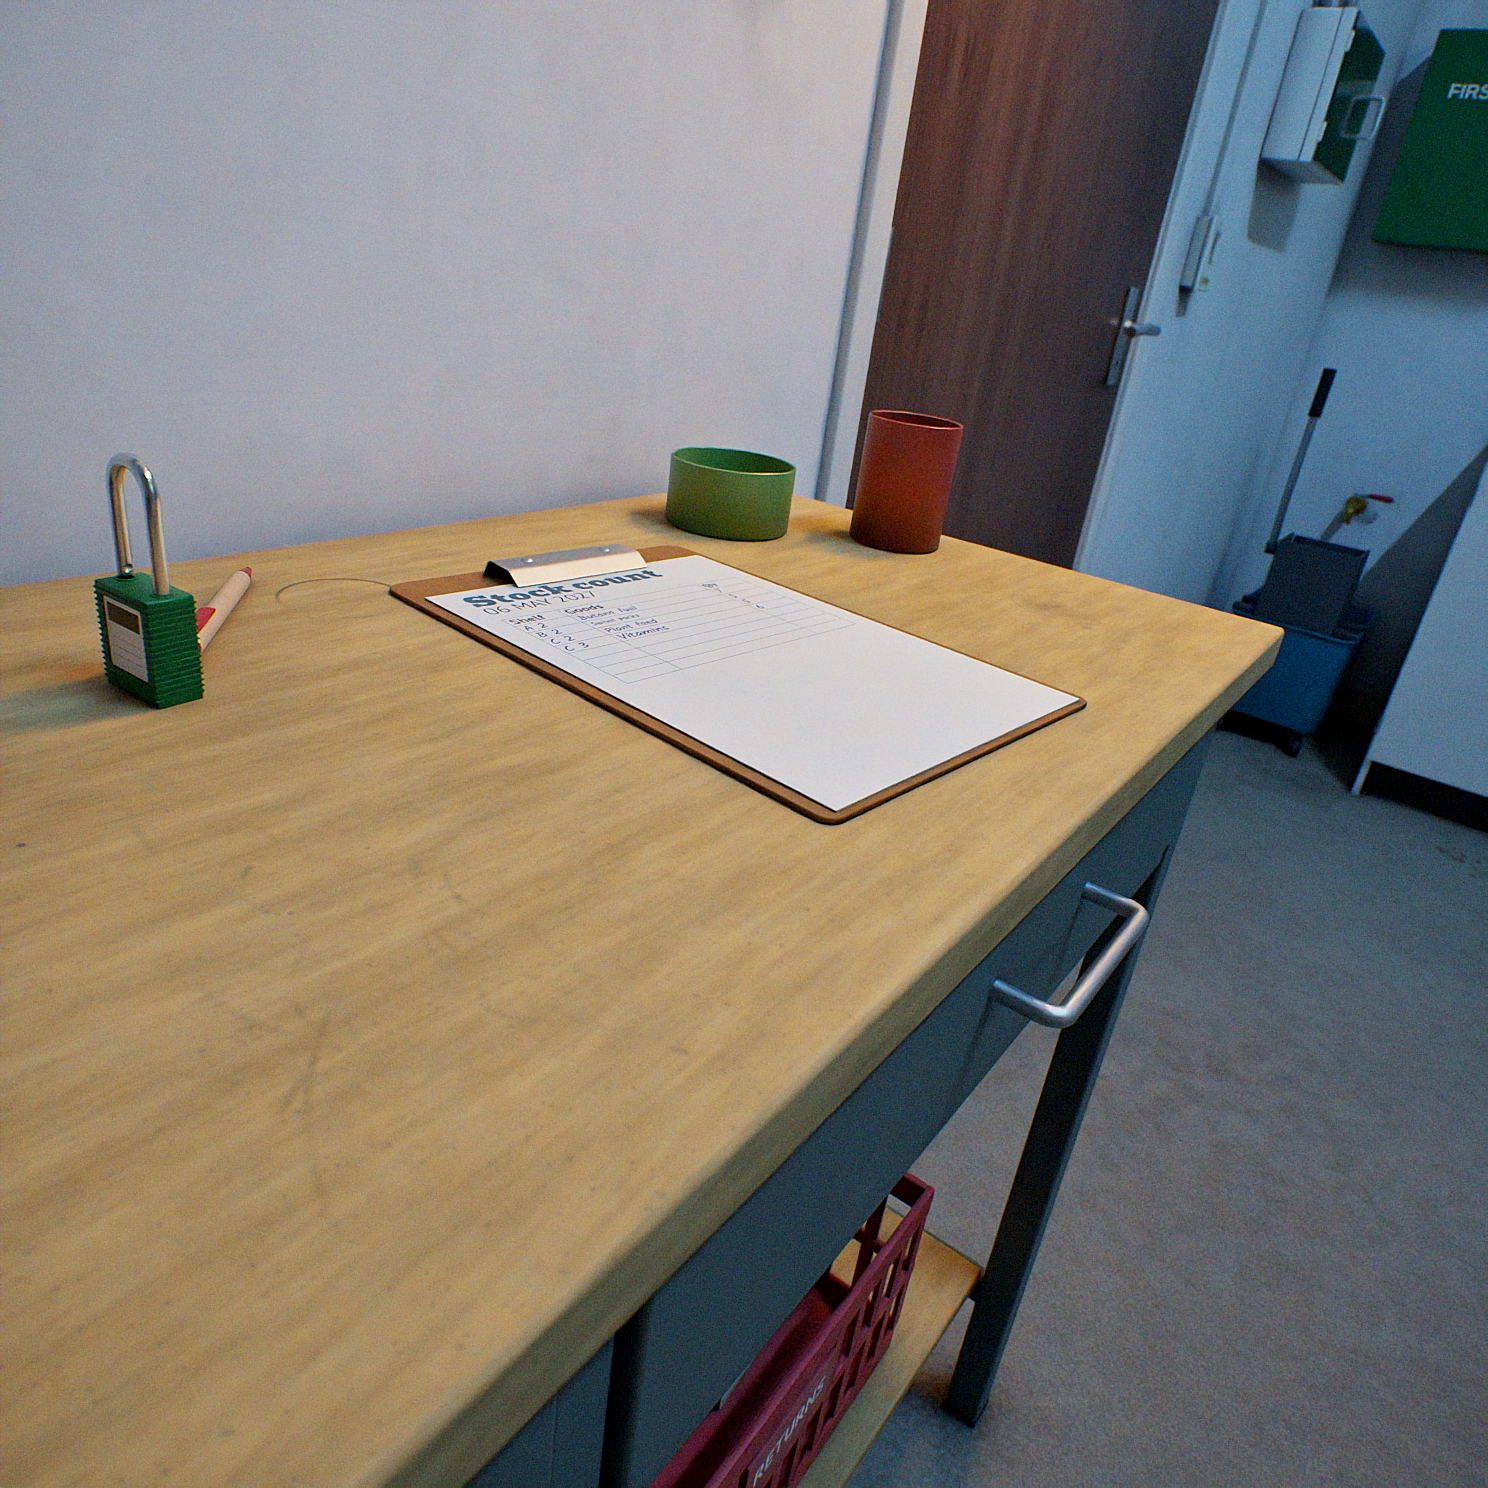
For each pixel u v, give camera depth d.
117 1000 0.274
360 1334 0.201
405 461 0.706
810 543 0.808
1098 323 1.630
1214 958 1.930
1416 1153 1.532
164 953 0.293
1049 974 0.576
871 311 1.076
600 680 0.498
